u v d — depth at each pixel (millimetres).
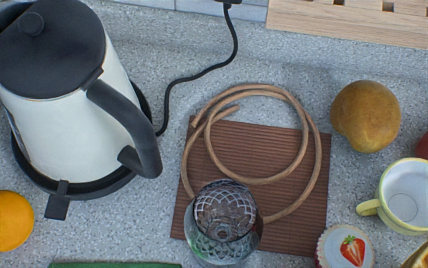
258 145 786
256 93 815
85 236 738
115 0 793
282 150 784
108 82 618
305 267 727
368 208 702
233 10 775
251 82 828
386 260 732
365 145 743
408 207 753
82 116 616
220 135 791
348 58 807
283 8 660
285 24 684
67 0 612
